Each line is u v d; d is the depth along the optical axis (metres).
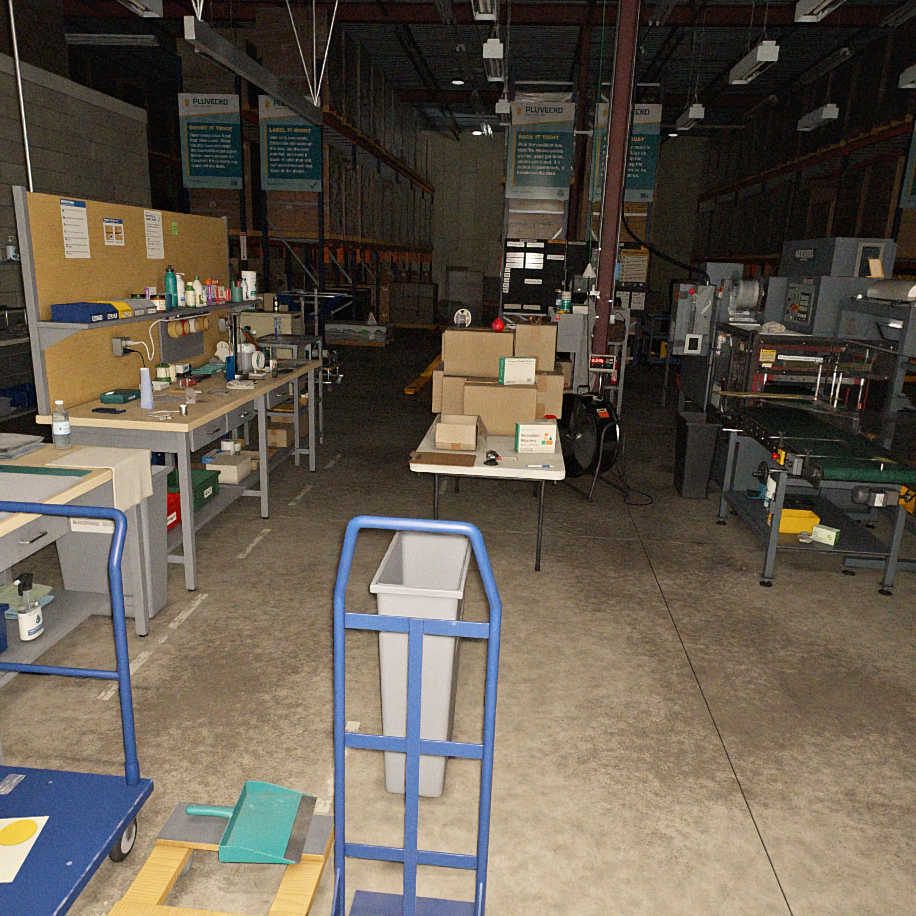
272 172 12.630
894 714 3.015
